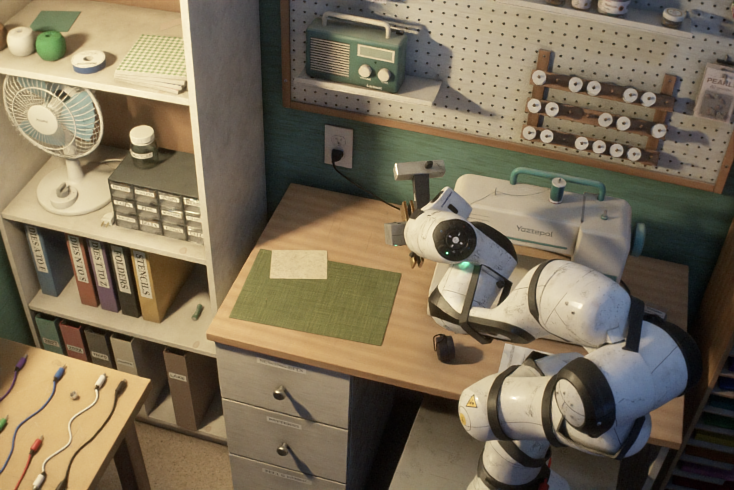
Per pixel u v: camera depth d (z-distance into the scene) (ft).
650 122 6.167
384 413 8.422
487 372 6.092
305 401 6.531
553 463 6.009
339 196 7.430
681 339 3.979
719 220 6.671
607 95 6.083
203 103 5.927
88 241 7.289
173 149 7.642
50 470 5.172
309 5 6.367
